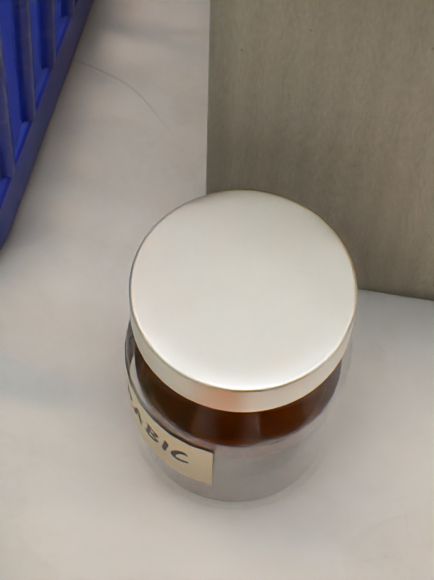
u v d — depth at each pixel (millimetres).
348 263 350
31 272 444
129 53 486
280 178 393
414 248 415
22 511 407
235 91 360
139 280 346
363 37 332
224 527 406
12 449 416
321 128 368
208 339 339
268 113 366
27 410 422
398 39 331
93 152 466
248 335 340
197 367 336
